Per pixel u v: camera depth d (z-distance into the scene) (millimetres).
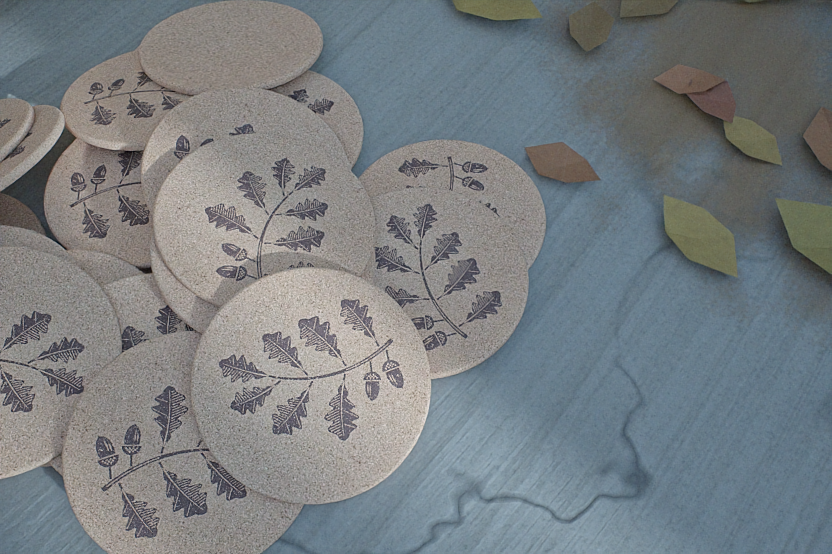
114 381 346
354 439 353
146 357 353
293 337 358
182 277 363
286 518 343
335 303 365
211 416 342
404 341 368
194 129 411
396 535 343
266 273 372
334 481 347
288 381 353
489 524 345
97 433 338
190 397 351
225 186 391
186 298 363
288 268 376
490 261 398
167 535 330
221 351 349
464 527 344
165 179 386
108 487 332
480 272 396
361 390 358
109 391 345
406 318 371
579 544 340
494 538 342
